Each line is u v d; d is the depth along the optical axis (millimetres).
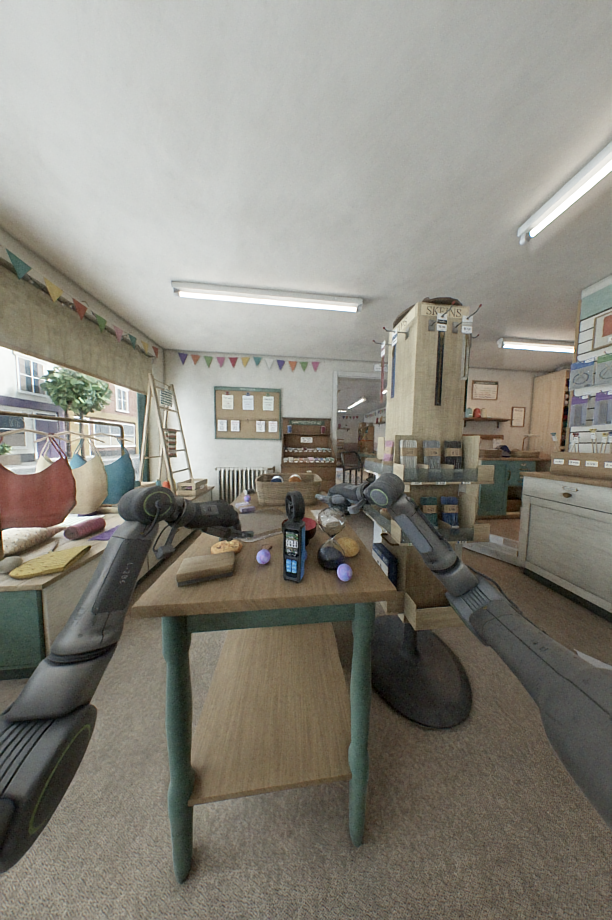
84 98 710
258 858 496
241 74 660
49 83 681
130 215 1077
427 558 485
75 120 759
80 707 264
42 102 720
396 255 1282
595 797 151
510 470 2751
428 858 499
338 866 488
